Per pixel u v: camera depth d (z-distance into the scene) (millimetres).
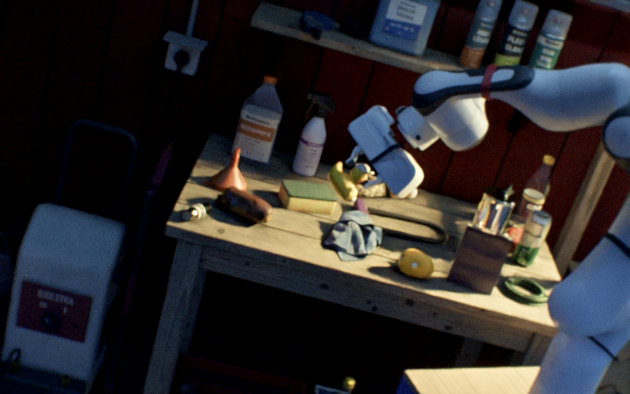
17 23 2420
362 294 2047
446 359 2800
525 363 2093
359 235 2091
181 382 2647
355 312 2745
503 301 2055
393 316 2067
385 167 1854
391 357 2807
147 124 2523
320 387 2639
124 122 2524
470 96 1652
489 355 2785
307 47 2406
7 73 2481
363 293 2046
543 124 1609
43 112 2536
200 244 1975
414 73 2420
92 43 2432
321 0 2351
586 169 2510
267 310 2759
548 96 1570
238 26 2392
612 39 2354
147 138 2540
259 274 2039
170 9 2382
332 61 2418
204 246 2016
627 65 2381
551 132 2470
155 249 2690
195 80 2461
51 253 2317
